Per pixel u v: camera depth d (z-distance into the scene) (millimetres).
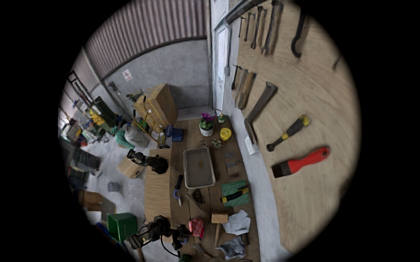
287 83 164
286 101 189
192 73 1618
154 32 652
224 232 291
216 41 942
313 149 104
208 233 291
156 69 1326
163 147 1493
